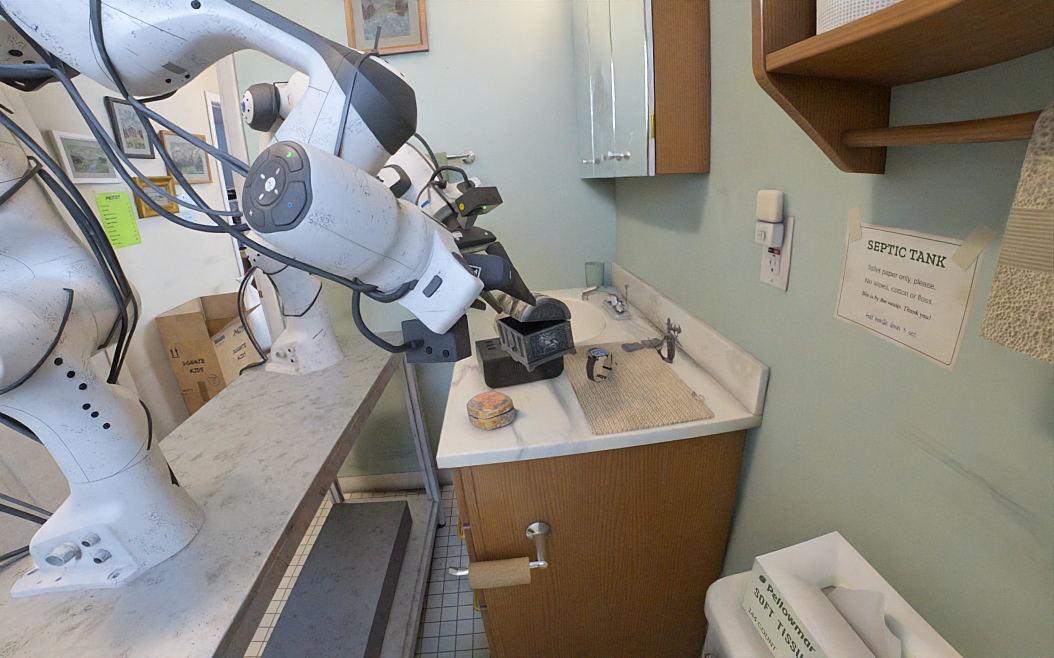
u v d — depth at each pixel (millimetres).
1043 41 232
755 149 639
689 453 722
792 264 587
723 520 794
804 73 349
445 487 1791
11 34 316
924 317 373
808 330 566
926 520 375
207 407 879
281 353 1038
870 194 427
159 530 466
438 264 375
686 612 890
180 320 1937
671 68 721
